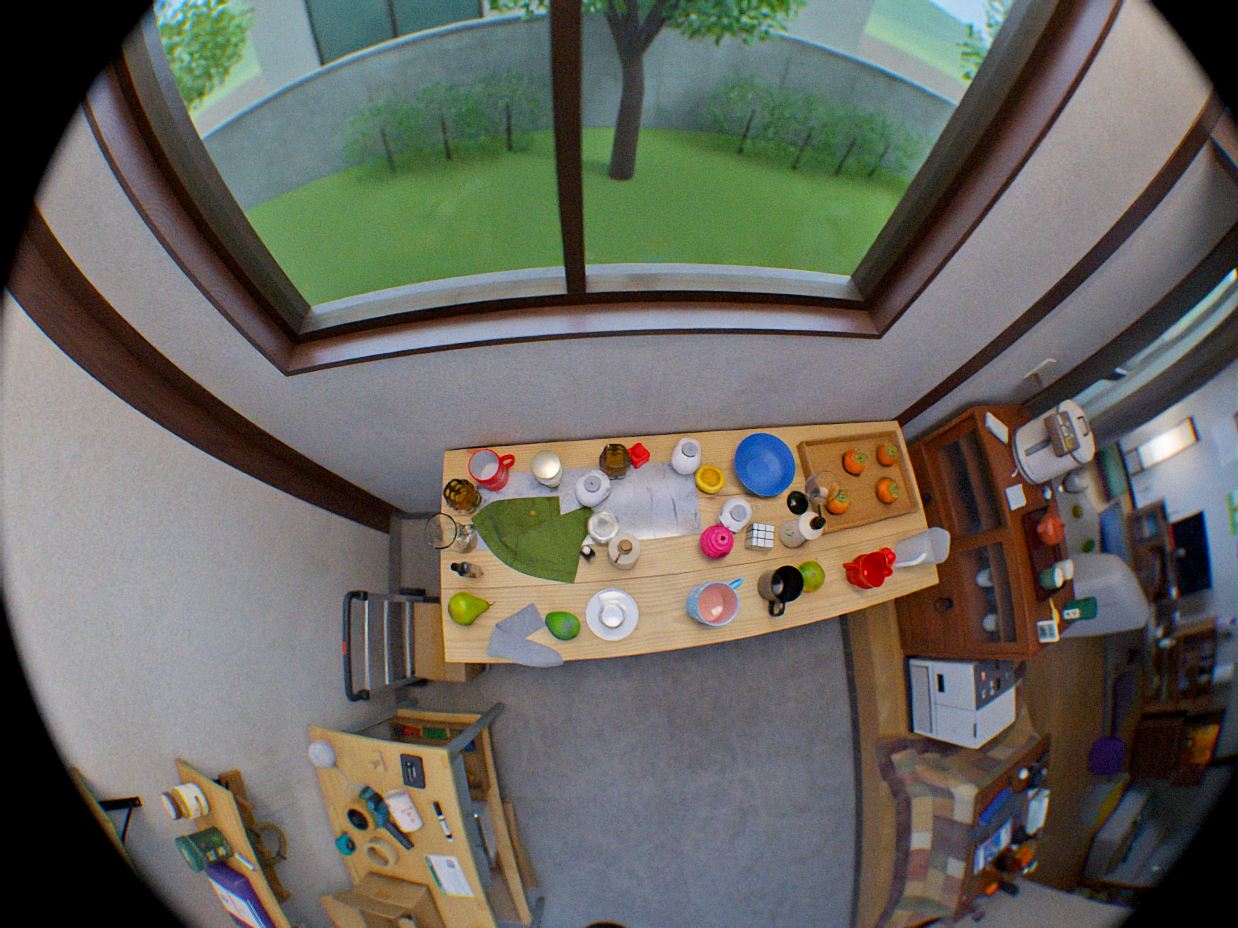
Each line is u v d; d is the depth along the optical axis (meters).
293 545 0.874
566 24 0.228
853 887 1.085
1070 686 1.313
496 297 0.590
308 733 0.691
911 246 0.537
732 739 1.451
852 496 1.037
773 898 1.087
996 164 0.326
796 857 1.199
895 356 0.787
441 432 0.887
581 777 1.329
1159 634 1.068
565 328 0.614
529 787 1.280
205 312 0.340
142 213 0.135
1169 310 0.468
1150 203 0.220
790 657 1.612
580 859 1.152
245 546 0.664
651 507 0.976
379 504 1.384
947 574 1.153
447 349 0.595
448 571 0.864
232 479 0.644
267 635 0.671
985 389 1.006
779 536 0.984
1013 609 0.841
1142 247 0.327
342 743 0.709
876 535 1.010
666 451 1.038
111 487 0.247
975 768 1.004
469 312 0.603
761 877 1.150
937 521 1.219
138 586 0.282
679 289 0.631
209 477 0.559
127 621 0.225
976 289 0.560
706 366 0.768
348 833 0.578
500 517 0.911
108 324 0.204
